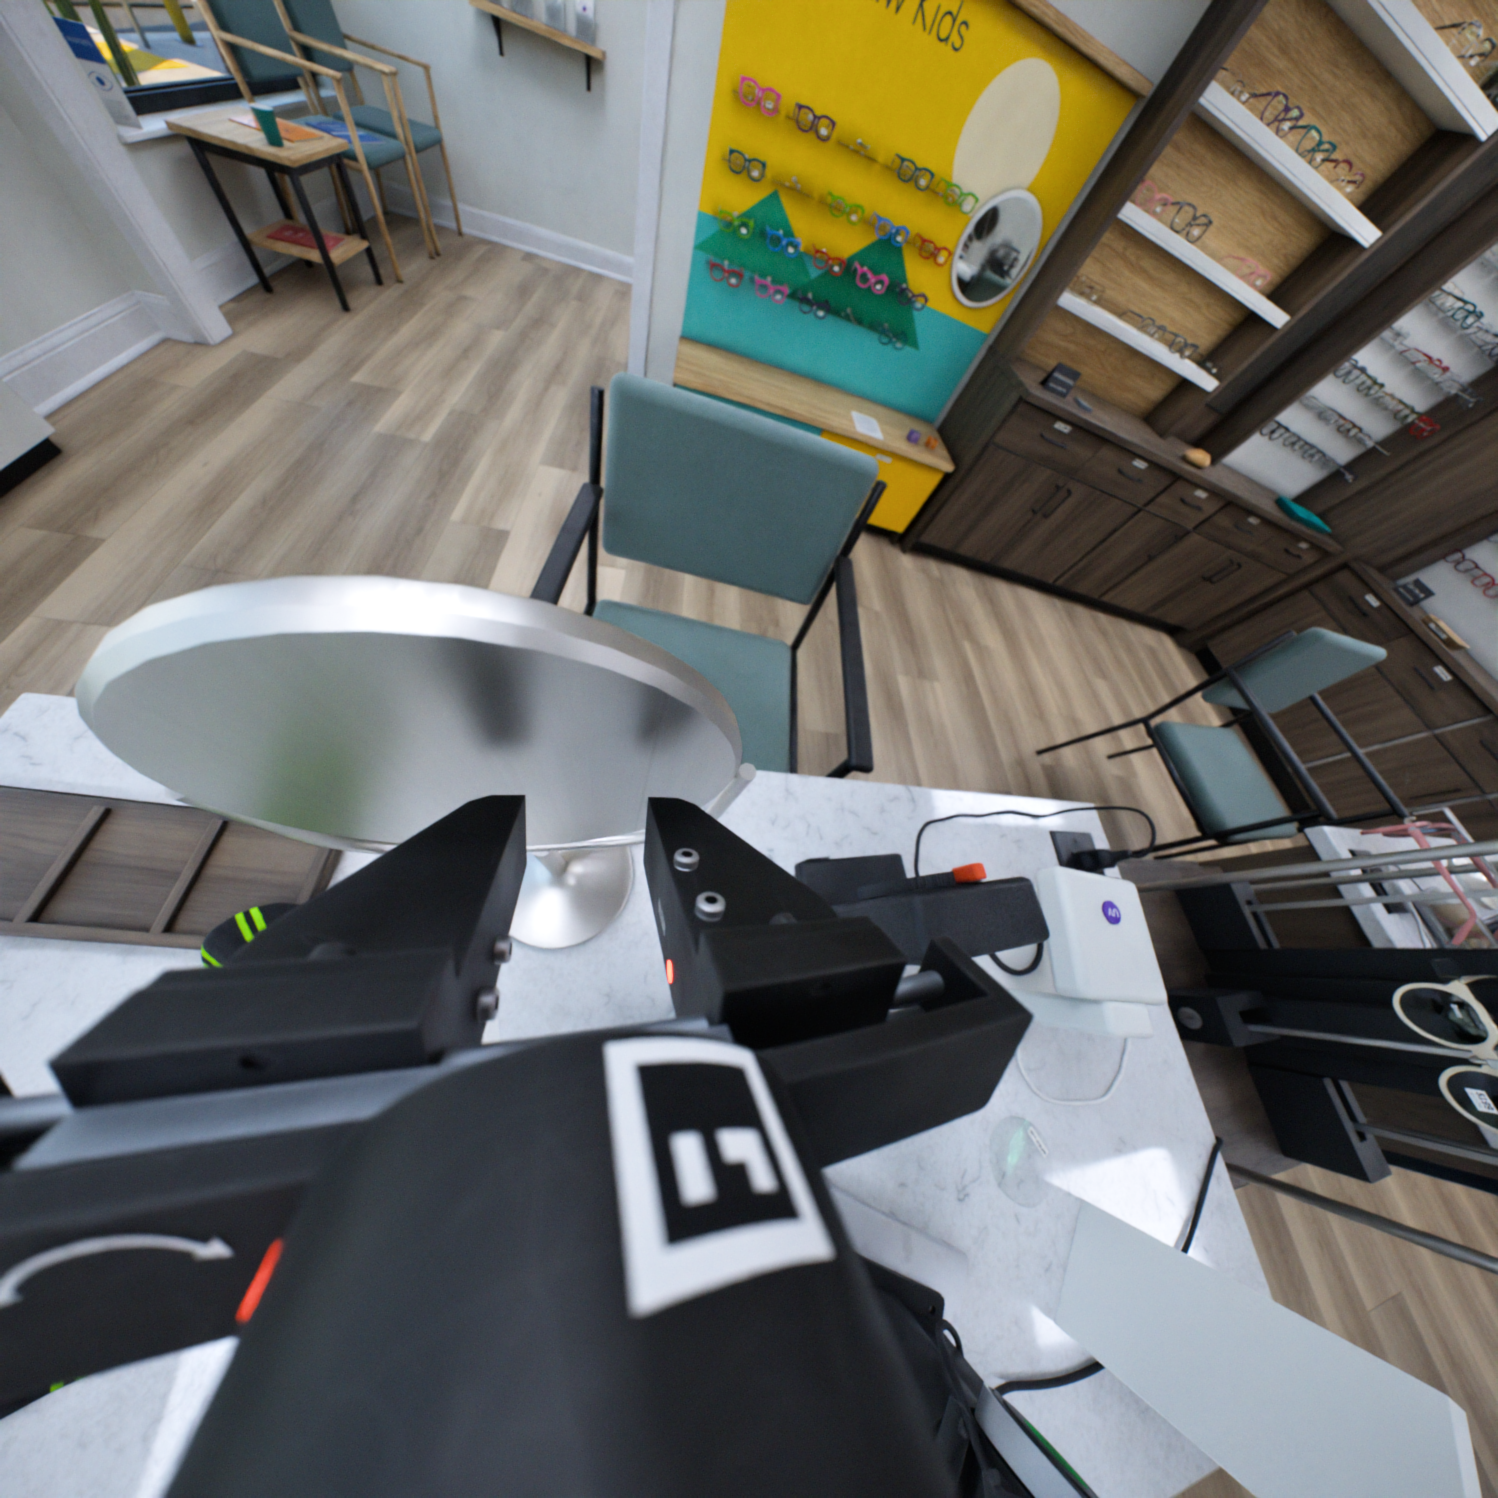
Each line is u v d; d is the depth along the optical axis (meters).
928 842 0.460
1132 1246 0.290
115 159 1.131
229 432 1.346
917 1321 0.252
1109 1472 0.258
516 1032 0.292
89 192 1.148
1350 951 0.492
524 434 1.746
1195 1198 0.360
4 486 1.038
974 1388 0.211
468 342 1.969
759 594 1.664
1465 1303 1.132
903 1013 0.081
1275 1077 0.534
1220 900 0.620
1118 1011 0.290
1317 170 1.117
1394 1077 0.446
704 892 0.089
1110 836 1.616
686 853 0.099
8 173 1.033
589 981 0.319
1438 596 1.861
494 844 0.094
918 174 1.098
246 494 1.256
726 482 0.658
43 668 0.895
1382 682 1.809
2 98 0.986
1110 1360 0.257
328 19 1.755
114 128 1.224
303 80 1.714
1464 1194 1.316
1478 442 1.557
